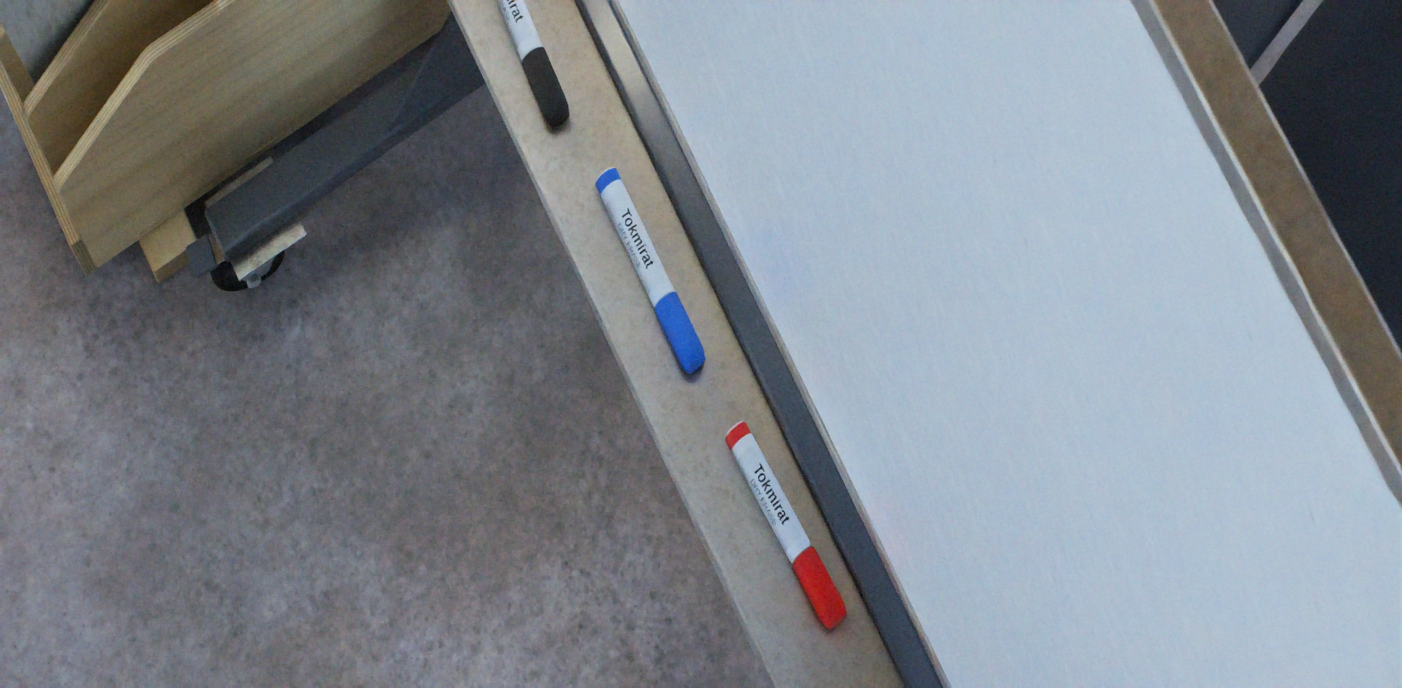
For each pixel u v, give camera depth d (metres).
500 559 2.828
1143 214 1.061
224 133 2.809
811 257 1.674
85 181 2.717
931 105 1.279
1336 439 0.967
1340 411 0.952
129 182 2.769
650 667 2.805
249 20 2.674
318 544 2.831
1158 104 0.995
